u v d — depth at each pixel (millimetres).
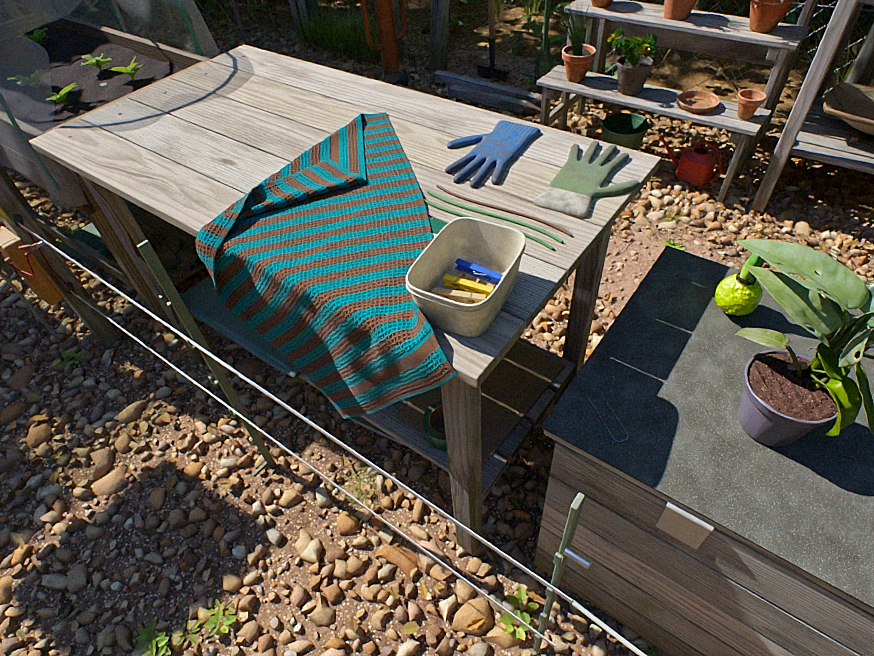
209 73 1364
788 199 2094
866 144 1884
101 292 2005
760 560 694
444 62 3081
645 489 747
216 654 1174
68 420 1606
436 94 2941
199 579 1284
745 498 710
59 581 1281
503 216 880
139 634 1211
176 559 1319
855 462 734
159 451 1518
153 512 1405
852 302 619
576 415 811
